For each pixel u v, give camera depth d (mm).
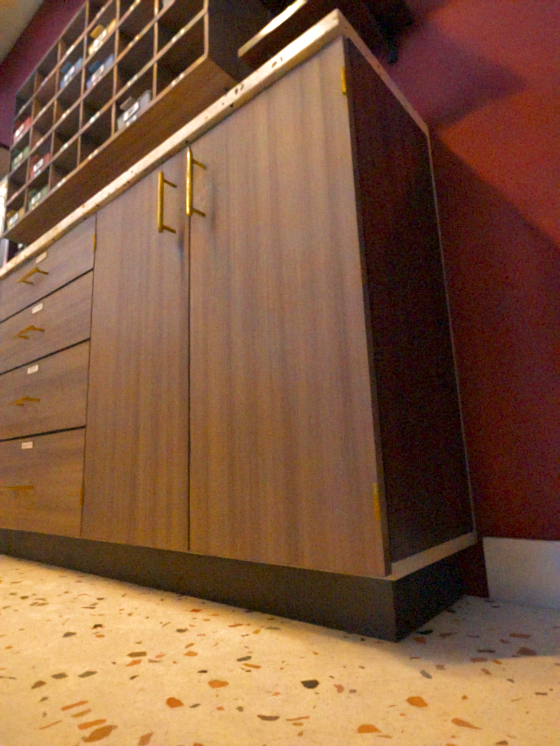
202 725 426
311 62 749
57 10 2569
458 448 802
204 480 779
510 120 866
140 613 773
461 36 954
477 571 798
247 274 779
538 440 765
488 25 919
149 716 446
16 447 1298
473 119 913
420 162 896
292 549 644
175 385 866
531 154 833
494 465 803
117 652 608
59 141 1695
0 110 3019
